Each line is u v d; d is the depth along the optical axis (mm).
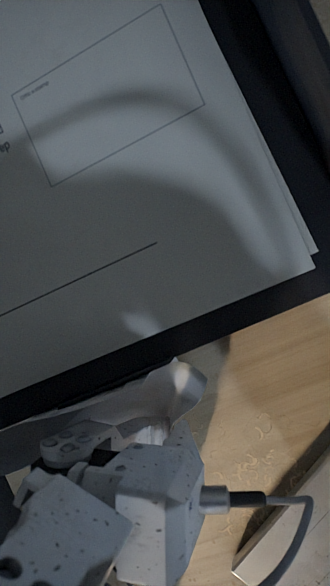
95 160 213
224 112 197
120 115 208
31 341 230
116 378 220
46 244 223
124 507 164
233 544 300
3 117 222
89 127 212
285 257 197
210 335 210
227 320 208
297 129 193
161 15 200
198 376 235
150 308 214
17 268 228
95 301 220
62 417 303
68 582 115
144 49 203
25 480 143
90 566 124
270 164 196
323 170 192
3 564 115
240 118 196
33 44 214
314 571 275
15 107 220
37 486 143
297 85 173
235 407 291
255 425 289
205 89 198
